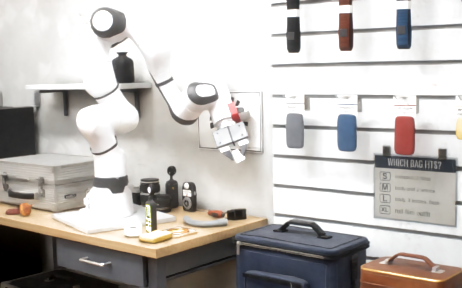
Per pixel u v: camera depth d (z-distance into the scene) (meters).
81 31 3.076
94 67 2.466
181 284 2.830
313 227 2.167
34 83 3.333
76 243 2.370
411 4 2.031
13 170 2.836
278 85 2.419
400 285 1.896
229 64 2.578
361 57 2.211
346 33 2.144
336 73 2.273
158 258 2.164
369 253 2.252
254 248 2.193
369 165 2.226
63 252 2.420
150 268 2.177
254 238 2.192
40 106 3.317
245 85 2.540
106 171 2.474
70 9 3.120
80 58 2.492
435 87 2.065
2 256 3.162
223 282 2.687
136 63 2.882
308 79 2.341
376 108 2.194
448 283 1.849
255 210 2.560
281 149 2.434
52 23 3.209
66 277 2.836
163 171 2.837
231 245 2.495
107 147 2.457
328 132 2.311
